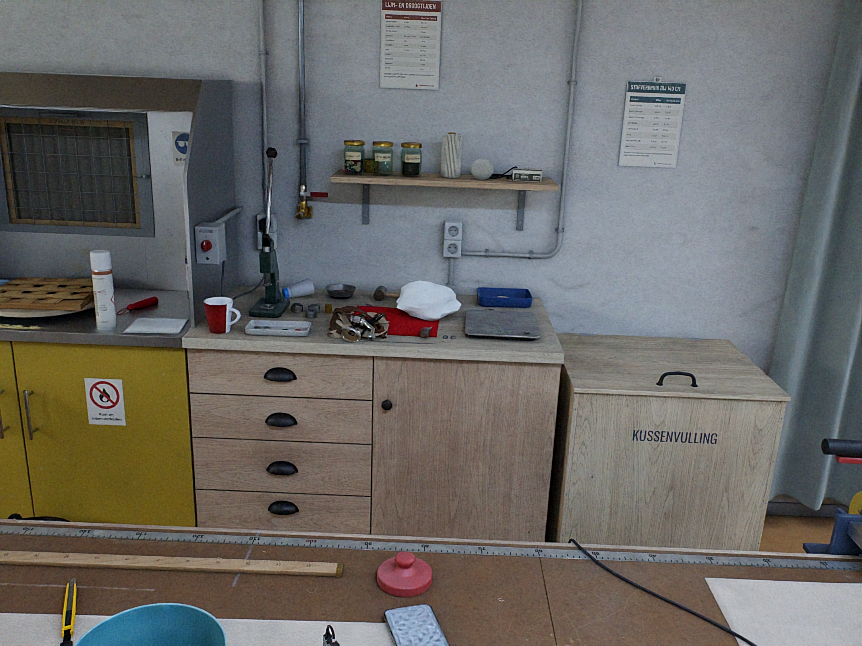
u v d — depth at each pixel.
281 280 3.001
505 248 2.948
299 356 2.433
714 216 2.898
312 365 2.442
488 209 2.905
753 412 2.420
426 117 2.809
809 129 2.798
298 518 2.607
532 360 2.392
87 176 2.802
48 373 2.466
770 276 2.962
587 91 2.772
